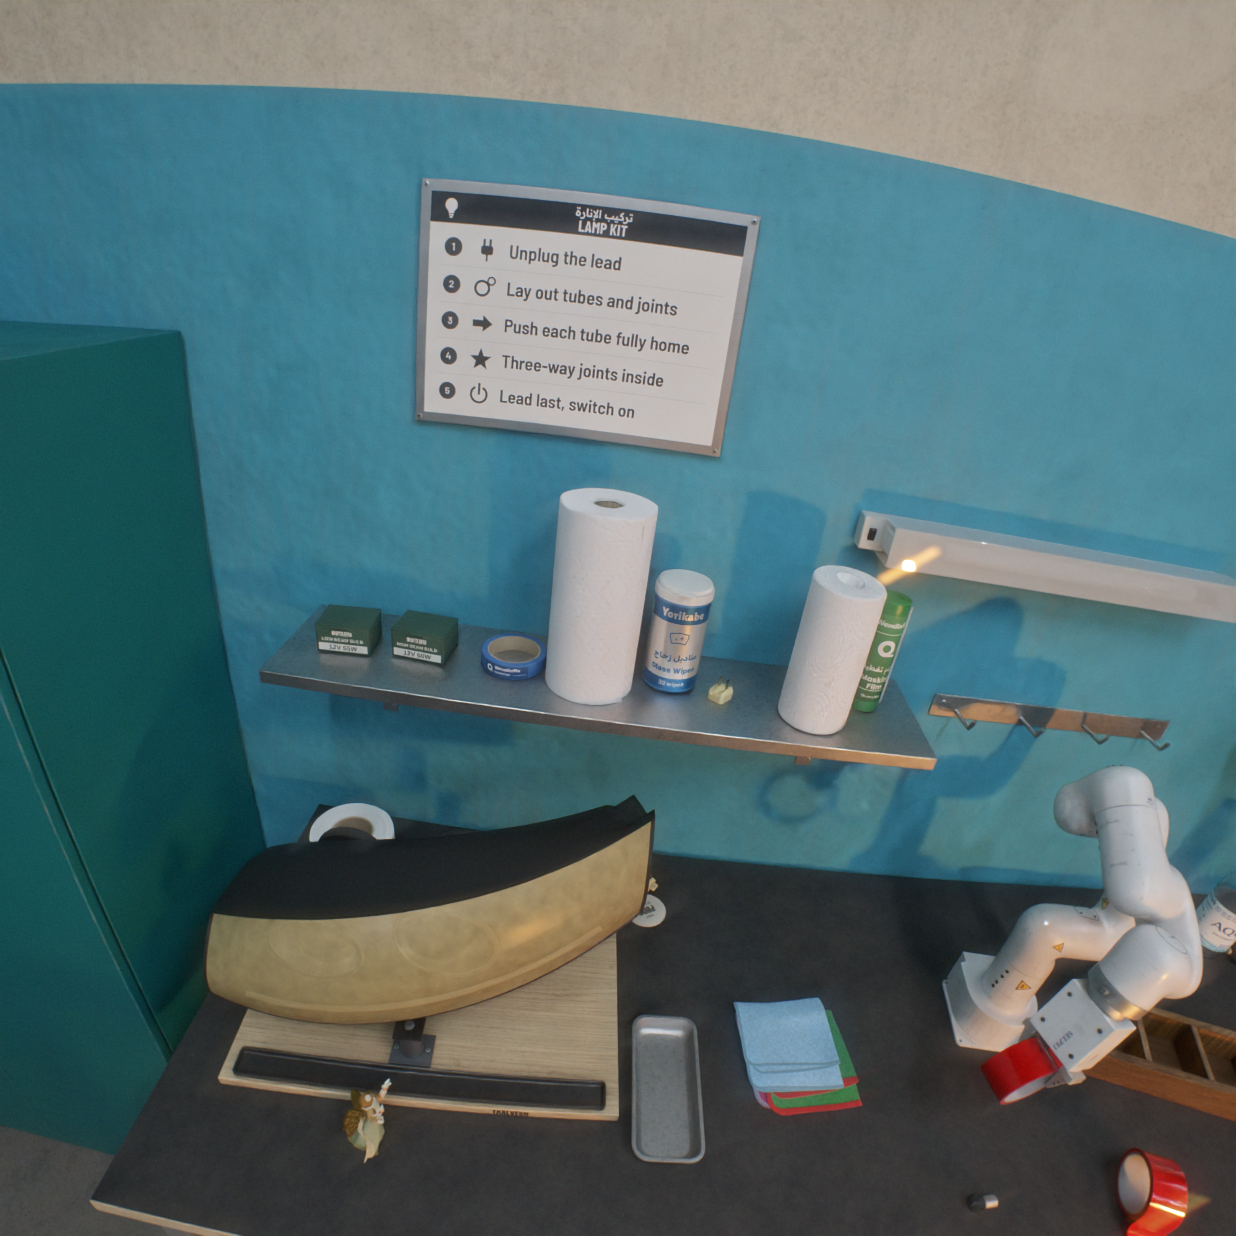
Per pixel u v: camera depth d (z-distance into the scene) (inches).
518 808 52.53
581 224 33.45
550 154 32.32
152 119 31.67
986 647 44.17
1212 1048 39.91
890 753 38.02
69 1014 40.55
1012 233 32.71
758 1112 35.86
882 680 40.57
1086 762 48.30
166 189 33.32
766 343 36.26
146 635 37.74
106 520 33.13
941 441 38.13
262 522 42.48
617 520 33.78
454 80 30.79
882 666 39.97
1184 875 53.74
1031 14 28.02
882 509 40.24
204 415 39.30
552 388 37.50
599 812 38.34
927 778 49.48
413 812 53.41
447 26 29.64
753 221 32.93
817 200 32.72
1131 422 36.76
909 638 44.15
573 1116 34.20
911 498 39.82
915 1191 32.41
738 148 31.80
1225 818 50.55
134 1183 28.01
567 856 34.39
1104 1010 29.39
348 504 41.69
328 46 30.10
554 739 49.23
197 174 32.97
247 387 38.44
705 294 34.81
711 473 39.82
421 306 35.66
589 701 38.71
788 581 42.73
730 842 53.17
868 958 46.24
